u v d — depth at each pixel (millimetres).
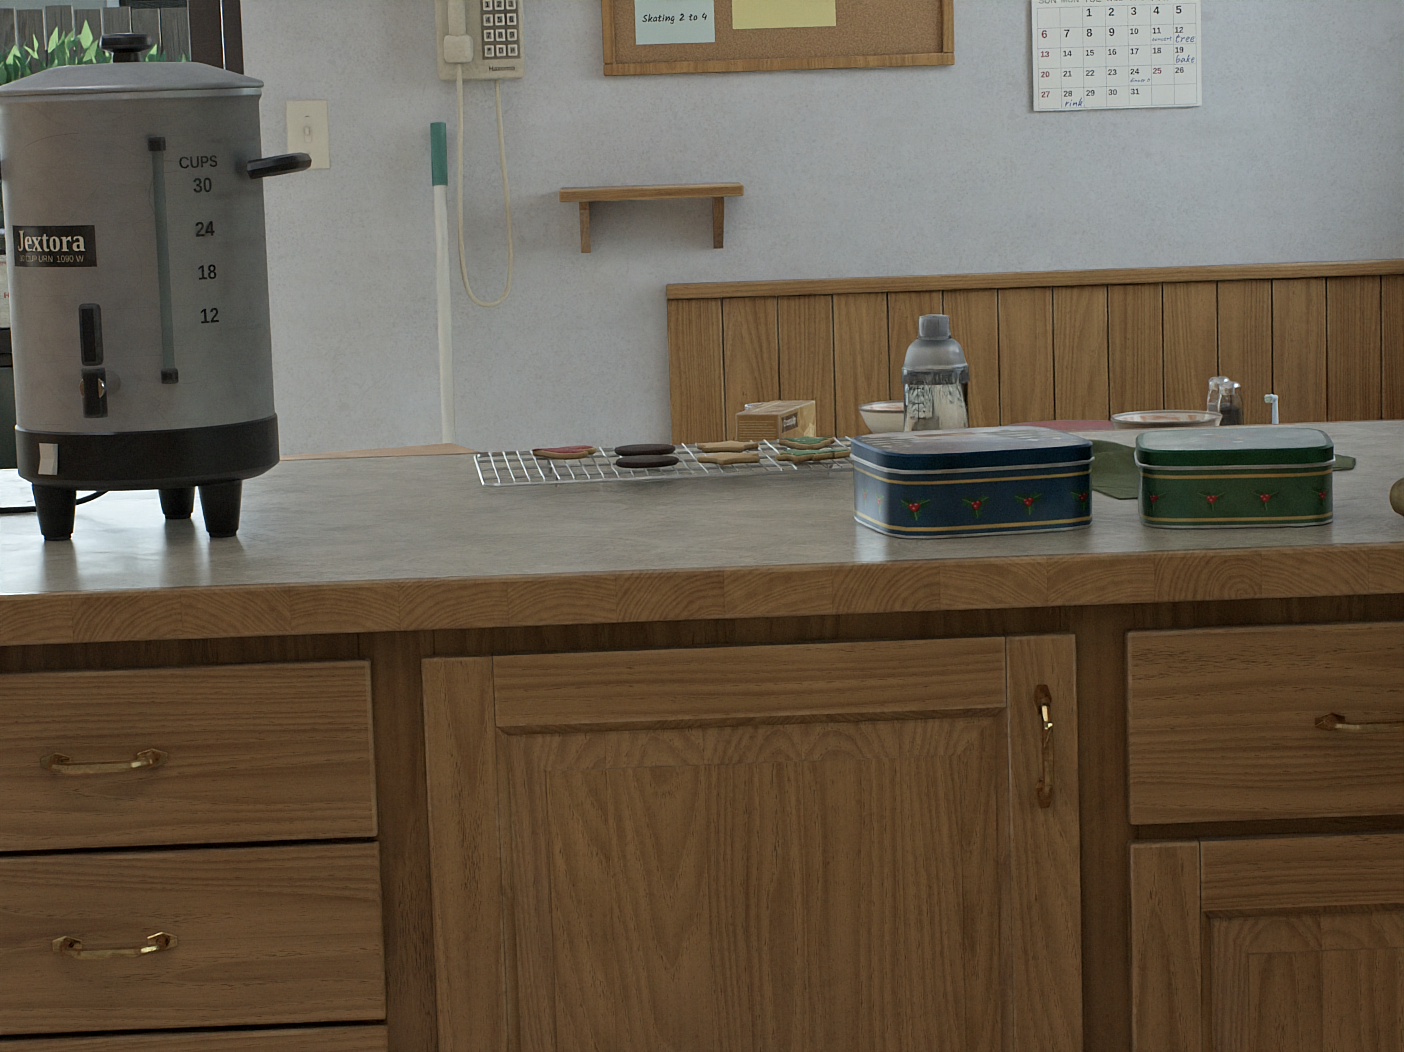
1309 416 5641
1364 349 5629
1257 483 2751
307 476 3340
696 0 5516
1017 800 2683
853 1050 2708
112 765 2617
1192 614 2689
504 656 2652
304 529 2940
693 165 5563
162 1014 2681
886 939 2697
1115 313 5605
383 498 3142
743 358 5593
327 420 5599
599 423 5617
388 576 2643
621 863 2680
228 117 2855
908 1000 2704
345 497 3159
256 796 2660
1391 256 5627
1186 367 5622
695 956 2693
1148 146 5587
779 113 5557
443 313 5493
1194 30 5555
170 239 2828
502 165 5514
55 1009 2678
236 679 2646
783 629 2678
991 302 5595
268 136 5531
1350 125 5594
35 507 3119
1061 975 2704
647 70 5521
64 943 2658
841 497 3041
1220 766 2685
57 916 2667
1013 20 5550
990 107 5568
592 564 2672
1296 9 5564
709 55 5530
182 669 2645
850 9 5528
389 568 2687
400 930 2701
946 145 5574
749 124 5557
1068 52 5553
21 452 2901
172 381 2828
